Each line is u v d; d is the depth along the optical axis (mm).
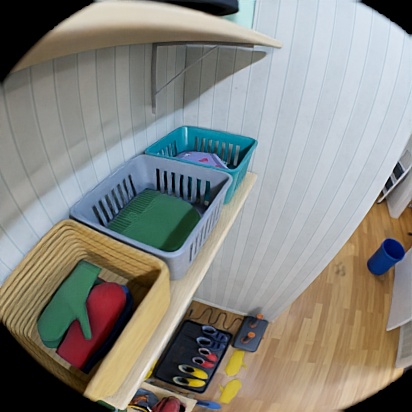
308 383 1096
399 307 1429
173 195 548
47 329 214
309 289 1792
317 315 1590
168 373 1136
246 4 225
